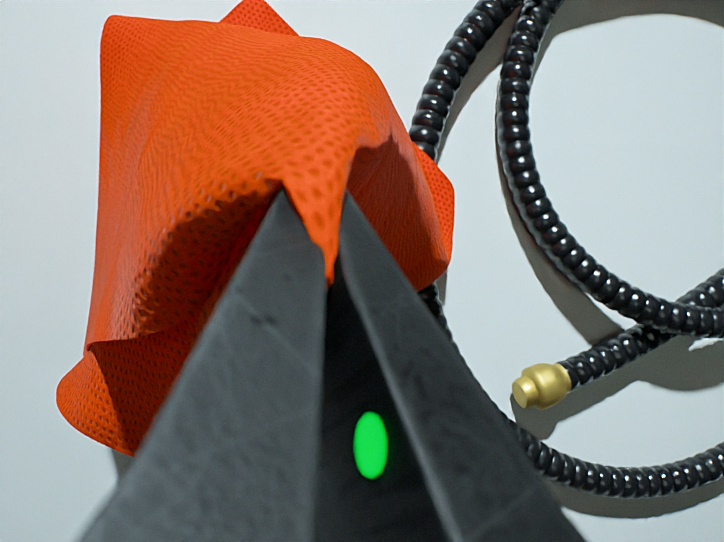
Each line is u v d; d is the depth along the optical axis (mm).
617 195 334
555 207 325
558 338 327
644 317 308
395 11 303
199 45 210
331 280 54
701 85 345
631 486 321
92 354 144
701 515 350
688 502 348
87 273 273
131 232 125
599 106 330
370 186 129
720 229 349
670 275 342
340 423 51
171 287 86
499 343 319
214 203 68
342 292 53
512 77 303
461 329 314
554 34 323
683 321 308
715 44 346
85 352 247
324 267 52
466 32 293
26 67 265
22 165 266
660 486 325
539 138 322
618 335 324
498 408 306
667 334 324
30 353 268
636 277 337
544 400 303
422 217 231
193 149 100
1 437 266
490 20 294
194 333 86
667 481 326
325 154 60
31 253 267
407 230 220
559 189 325
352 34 298
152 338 119
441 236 262
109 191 249
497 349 319
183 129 128
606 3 330
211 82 145
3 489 266
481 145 315
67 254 271
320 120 69
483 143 315
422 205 227
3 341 265
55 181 269
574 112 327
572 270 307
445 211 290
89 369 144
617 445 337
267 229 53
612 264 334
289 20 291
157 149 153
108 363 135
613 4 331
